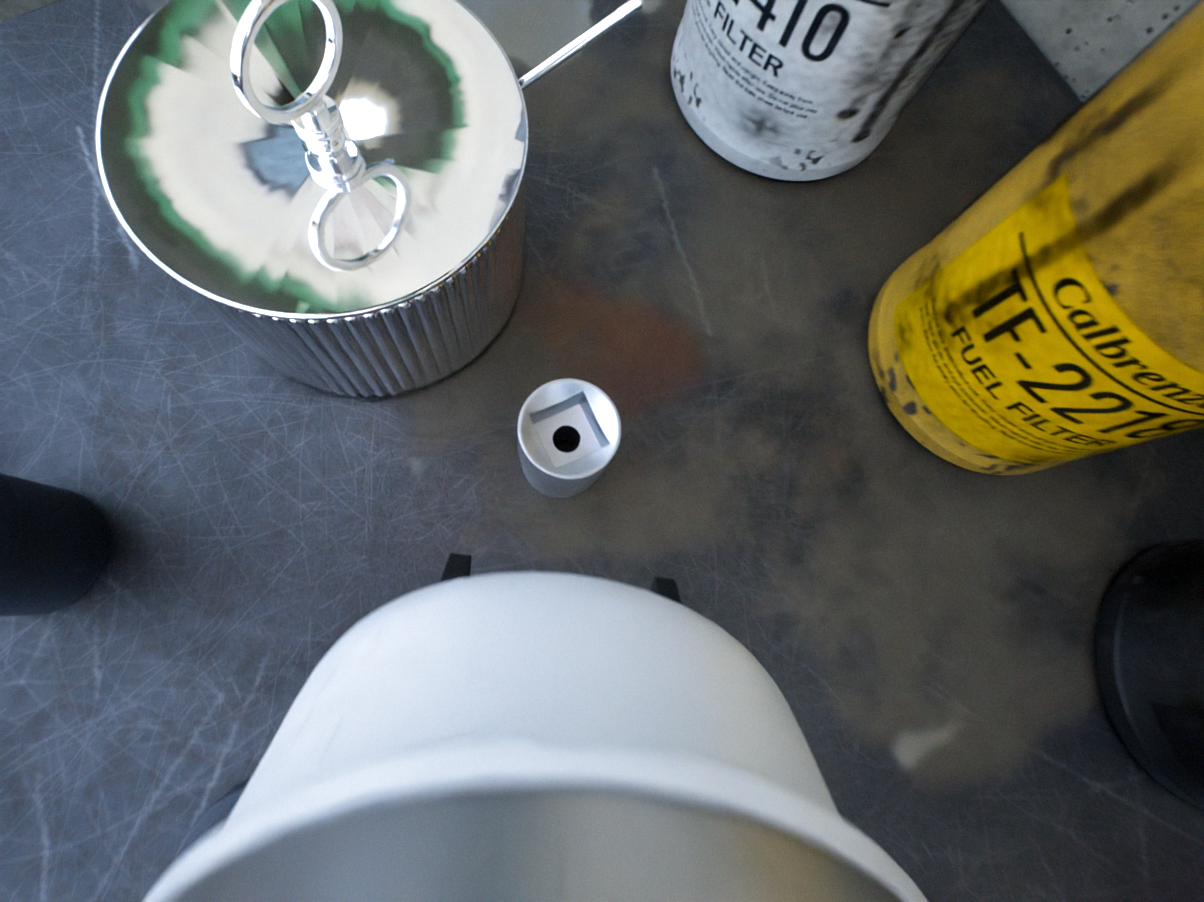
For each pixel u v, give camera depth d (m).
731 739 0.074
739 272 0.263
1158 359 0.160
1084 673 0.242
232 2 0.186
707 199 0.269
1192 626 0.210
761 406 0.252
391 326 0.183
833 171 0.268
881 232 0.273
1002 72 0.296
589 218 0.262
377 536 0.229
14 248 0.238
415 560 0.228
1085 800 0.232
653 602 0.096
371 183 0.182
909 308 0.231
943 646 0.239
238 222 0.174
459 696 0.072
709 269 0.262
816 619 0.237
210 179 0.176
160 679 0.213
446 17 0.191
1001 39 0.300
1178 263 0.144
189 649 0.216
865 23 0.198
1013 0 0.307
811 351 0.259
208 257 0.169
